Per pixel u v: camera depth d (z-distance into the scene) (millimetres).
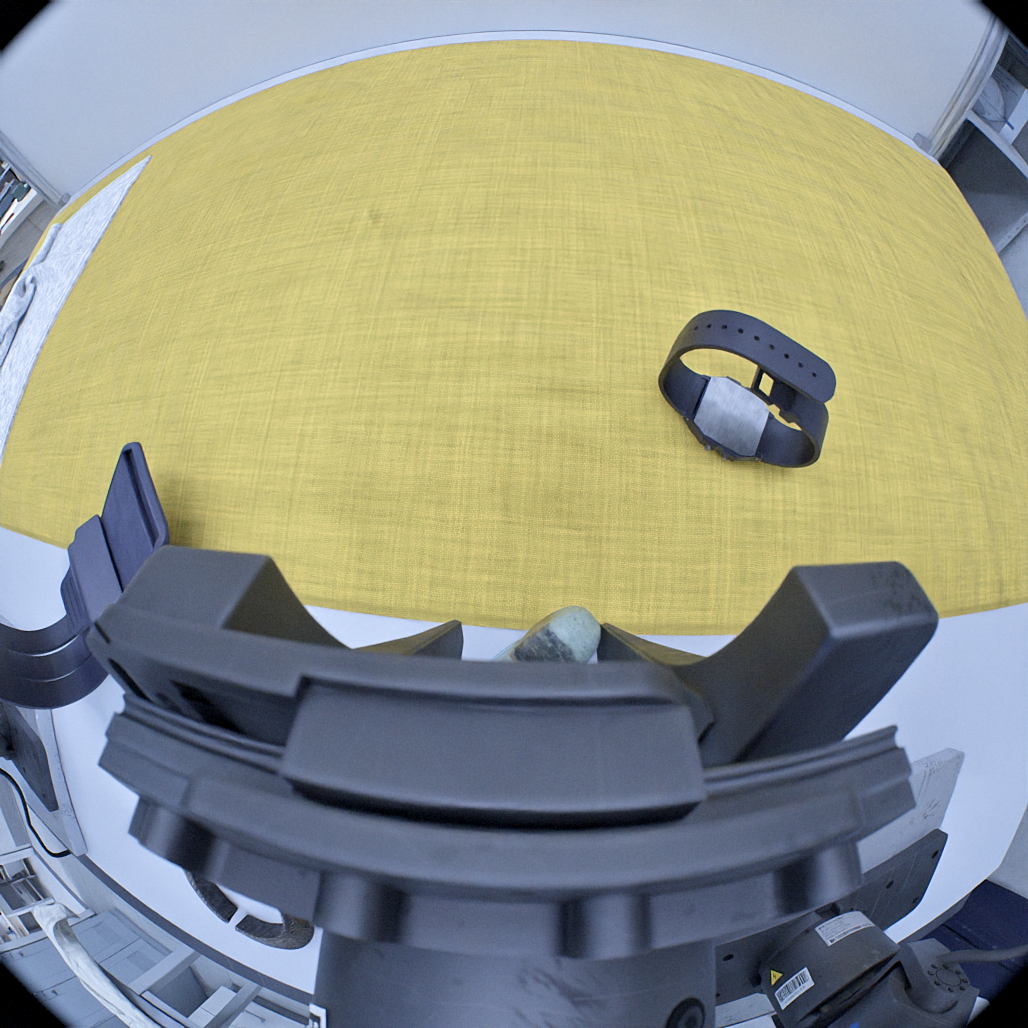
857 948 68
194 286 212
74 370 214
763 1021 429
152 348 206
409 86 240
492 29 260
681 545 170
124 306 219
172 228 230
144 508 150
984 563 155
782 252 193
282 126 243
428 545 176
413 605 172
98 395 206
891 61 134
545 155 211
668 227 197
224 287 209
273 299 203
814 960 78
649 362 184
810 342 182
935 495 165
